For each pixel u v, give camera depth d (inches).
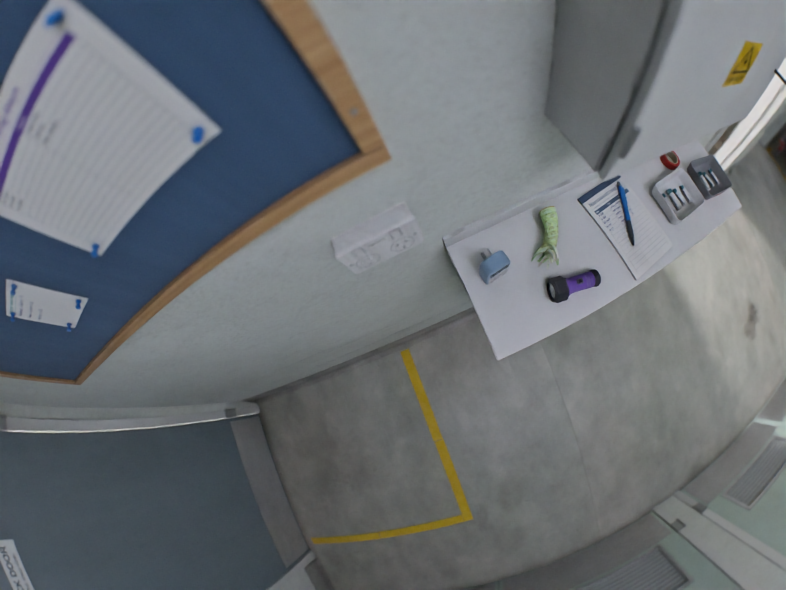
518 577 35.48
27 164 3.29
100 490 21.75
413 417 52.90
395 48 6.30
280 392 63.28
